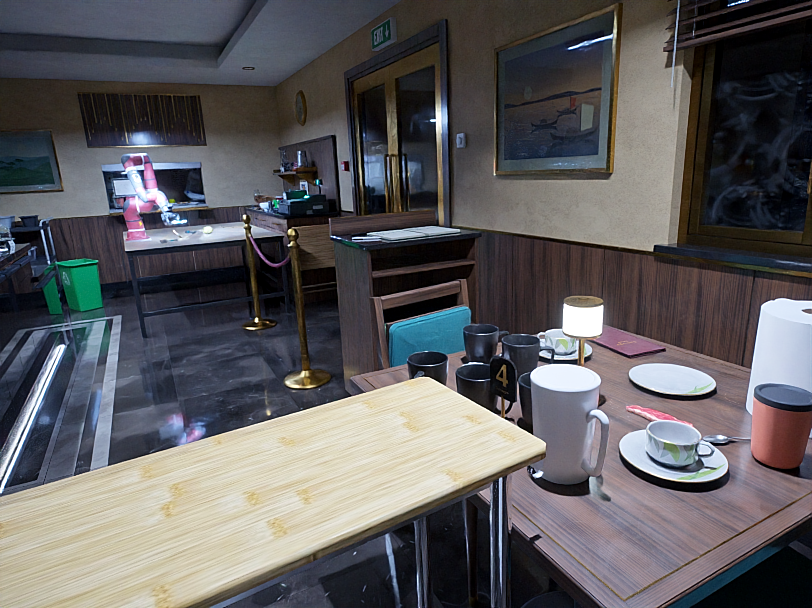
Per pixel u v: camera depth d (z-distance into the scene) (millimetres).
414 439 719
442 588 1615
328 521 557
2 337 2693
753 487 845
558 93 2387
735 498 820
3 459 2500
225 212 6732
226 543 531
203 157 6490
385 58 3833
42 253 5910
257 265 6699
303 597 1604
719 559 697
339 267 2720
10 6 4018
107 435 2692
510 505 717
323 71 5074
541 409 859
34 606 462
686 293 1968
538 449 680
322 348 3885
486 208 3040
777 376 1006
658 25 1917
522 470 921
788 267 1612
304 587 1643
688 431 928
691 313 1962
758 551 717
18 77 5468
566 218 2482
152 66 5232
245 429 769
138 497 615
